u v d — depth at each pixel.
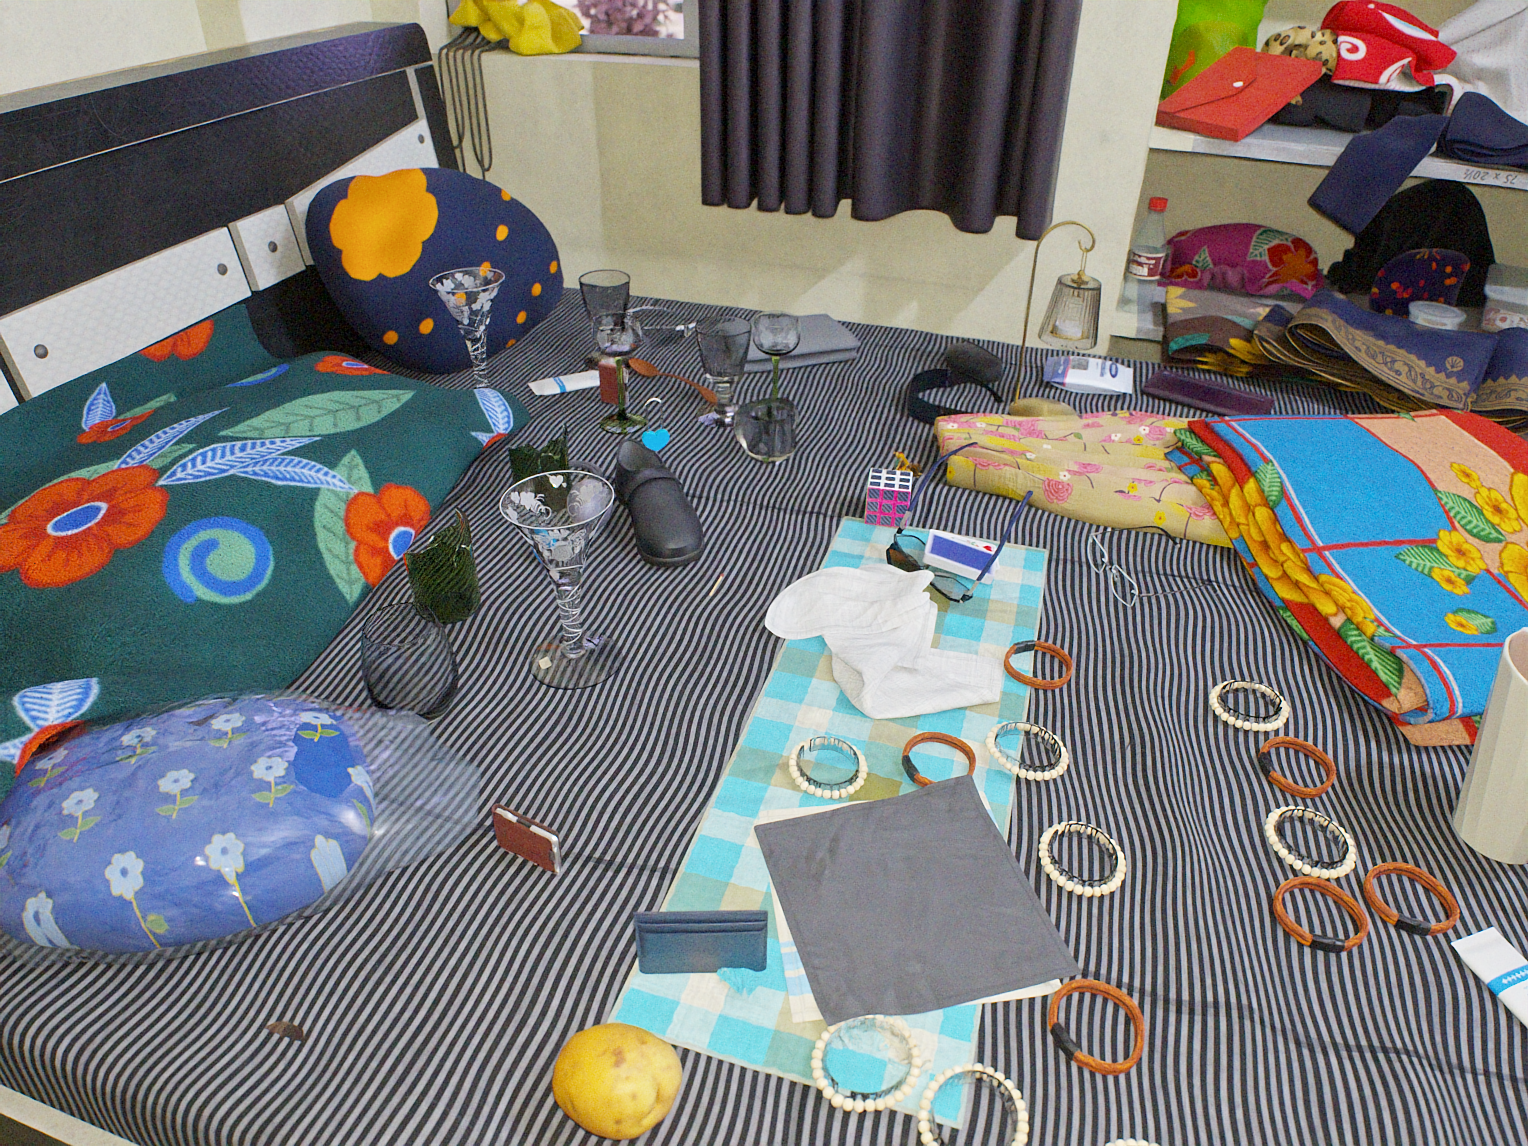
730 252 2.034
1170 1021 0.765
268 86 1.561
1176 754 0.981
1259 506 1.274
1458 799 0.926
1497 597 1.117
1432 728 1.001
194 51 1.700
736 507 1.376
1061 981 0.794
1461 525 1.214
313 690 1.058
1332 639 1.107
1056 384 1.705
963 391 1.696
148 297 1.393
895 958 0.806
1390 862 0.879
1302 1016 0.767
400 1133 0.681
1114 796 0.954
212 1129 0.690
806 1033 0.754
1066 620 1.181
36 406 1.234
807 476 1.449
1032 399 1.659
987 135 1.636
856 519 1.354
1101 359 1.815
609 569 1.250
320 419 1.276
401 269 1.557
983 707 1.055
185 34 1.675
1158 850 0.889
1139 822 0.922
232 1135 0.687
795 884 0.864
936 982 0.789
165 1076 0.709
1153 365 1.796
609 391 1.612
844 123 1.798
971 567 1.230
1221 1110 0.702
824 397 1.666
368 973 0.788
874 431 1.568
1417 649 1.020
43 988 0.762
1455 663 0.997
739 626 1.162
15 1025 0.736
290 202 1.635
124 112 1.330
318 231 1.527
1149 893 0.857
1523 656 0.877
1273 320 1.755
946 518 1.362
